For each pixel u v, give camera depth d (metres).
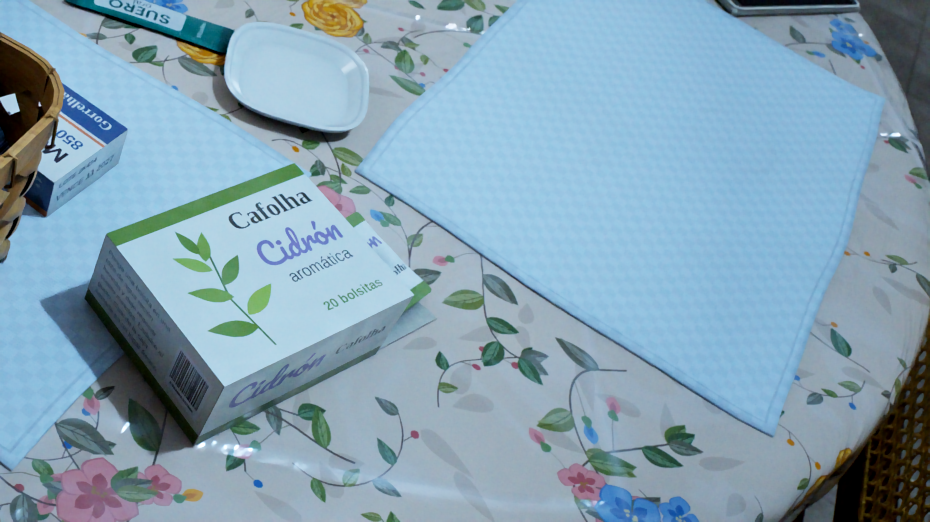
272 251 0.658
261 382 0.620
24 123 0.648
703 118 0.918
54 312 0.674
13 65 0.634
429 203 0.791
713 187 0.862
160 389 0.644
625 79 0.932
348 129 0.809
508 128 0.862
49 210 0.719
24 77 0.634
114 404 0.643
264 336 0.619
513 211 0.802
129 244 0.641
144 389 0.653
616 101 0.910
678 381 0.728
